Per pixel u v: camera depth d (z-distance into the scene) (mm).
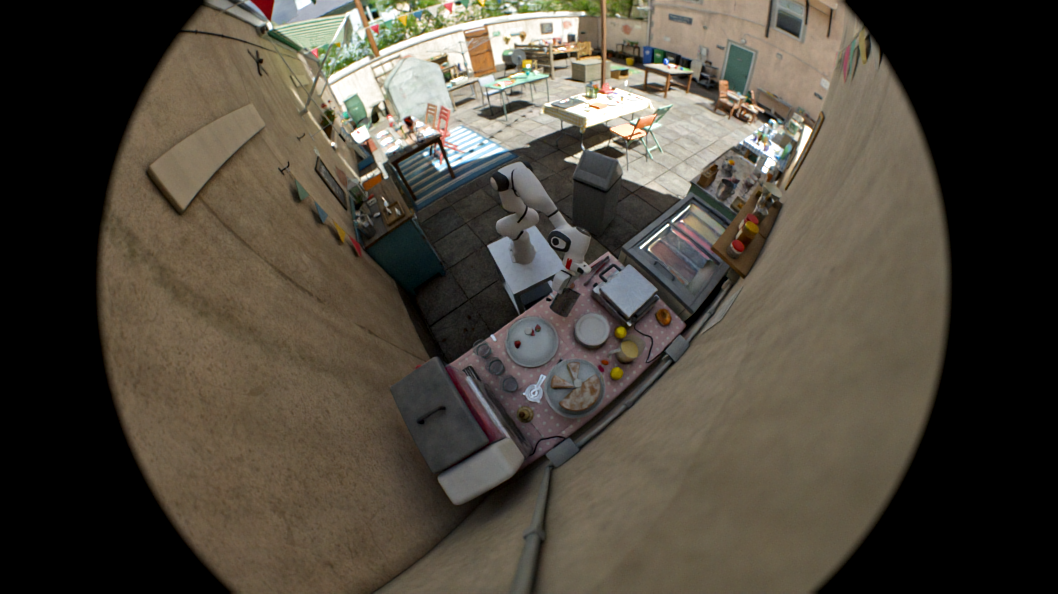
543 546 210
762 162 1457
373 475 455
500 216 2827
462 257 2584
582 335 1177
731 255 804
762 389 182
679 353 797
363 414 613
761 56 3140
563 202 2823
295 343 502
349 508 302
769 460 94
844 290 118
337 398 547
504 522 396
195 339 175
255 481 155
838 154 238
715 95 5062
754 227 739
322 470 322
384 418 704
